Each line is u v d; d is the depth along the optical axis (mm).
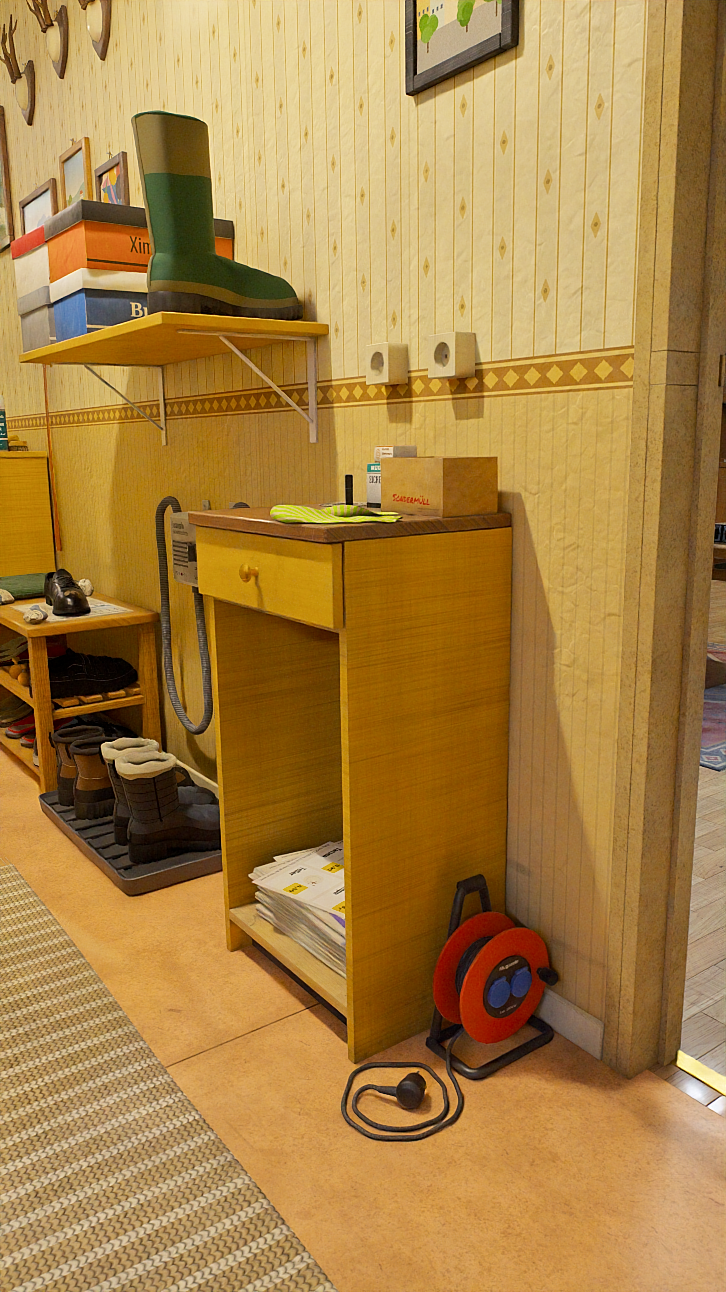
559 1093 1348
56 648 2980
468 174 1409
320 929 1527
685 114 1107
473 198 1407
